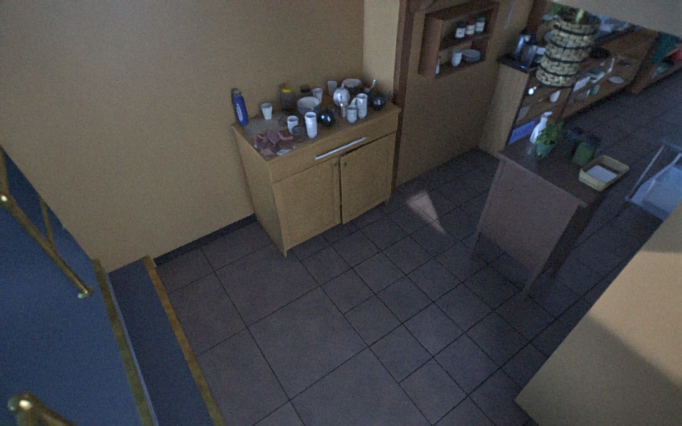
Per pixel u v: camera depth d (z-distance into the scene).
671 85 5.145
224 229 3.291
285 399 2.366
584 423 1.920
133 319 2.593
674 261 1.245
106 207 2.570
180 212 2.935
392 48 2.749
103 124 2.260
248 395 2.386
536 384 2.102
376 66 2.982
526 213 2.435
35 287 2.596
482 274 3.009
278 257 3.159
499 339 2.624
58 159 2.231
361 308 2.810
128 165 2.489
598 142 2.184
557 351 1.860
